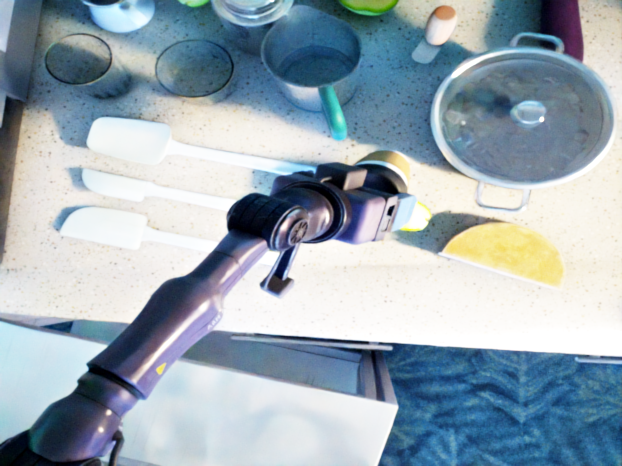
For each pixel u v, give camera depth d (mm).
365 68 1267
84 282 1265
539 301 1244
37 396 1324
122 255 1266
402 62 1266
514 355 2140
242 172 1266
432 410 2140
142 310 832
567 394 2131
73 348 1325
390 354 2150
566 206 1249
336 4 1273
